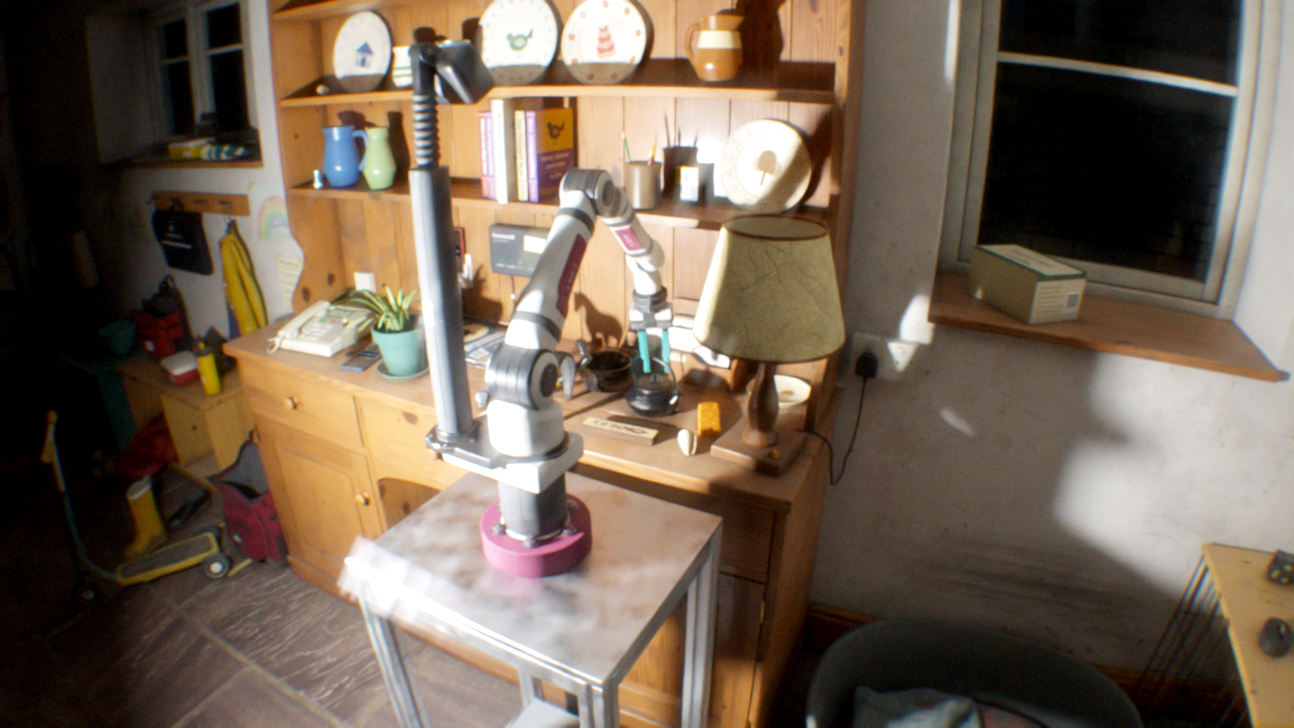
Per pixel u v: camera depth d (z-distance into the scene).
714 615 1.198
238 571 2.118
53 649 1.642
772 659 1.421
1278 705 0.843
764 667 1.364
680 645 1.446
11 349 3.282
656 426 1.405
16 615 1.728
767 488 1.198
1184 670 1.420
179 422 2.524
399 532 1.064
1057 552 1.488
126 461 2.477
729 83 1.303
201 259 2.462
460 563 1.002
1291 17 1.072
